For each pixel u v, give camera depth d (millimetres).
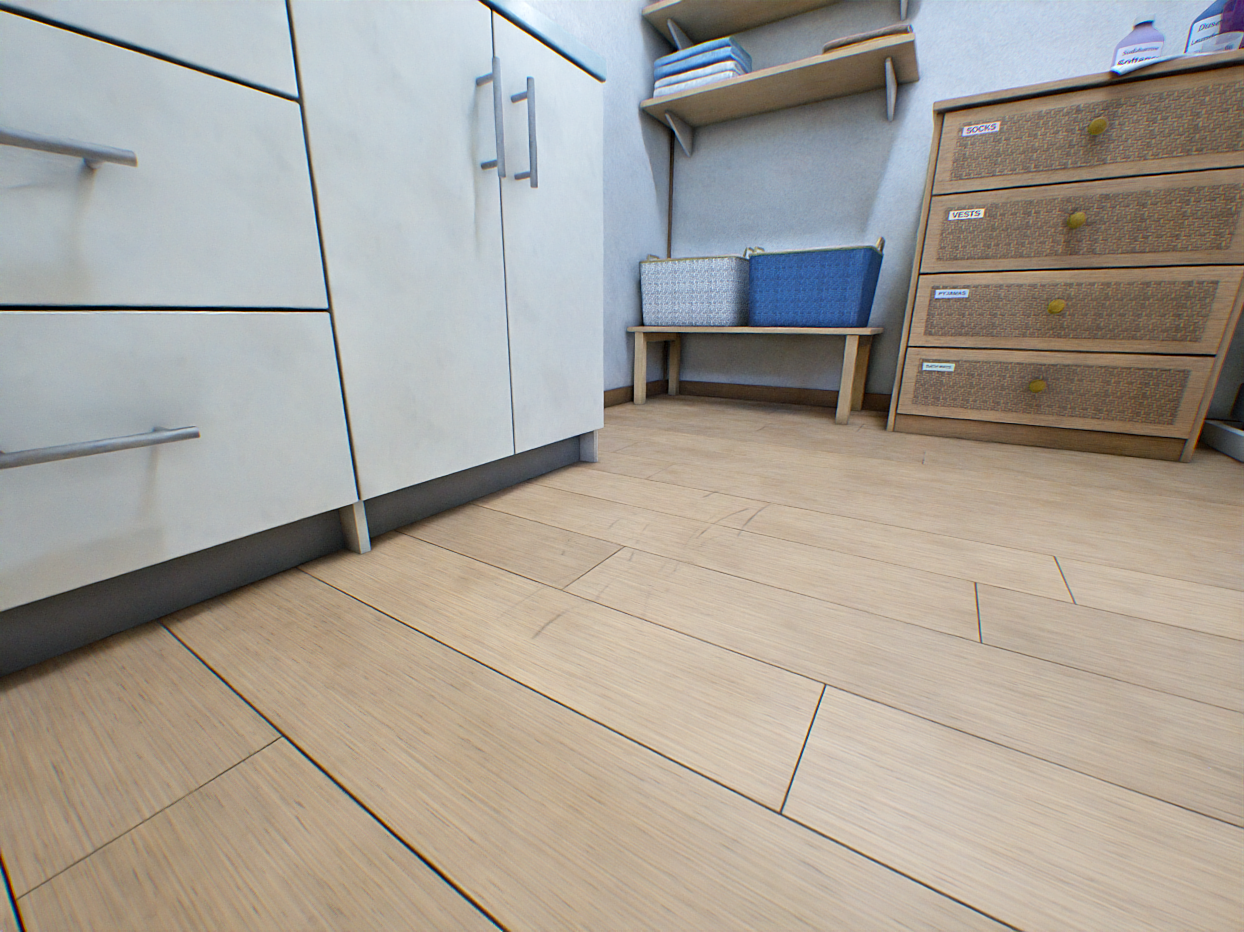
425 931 280
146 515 509
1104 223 1188
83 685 470
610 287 1920
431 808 354
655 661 509
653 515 896
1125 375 1234
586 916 288
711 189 2081
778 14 1764
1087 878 303
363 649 528
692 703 453
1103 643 531
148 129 461
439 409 796
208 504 554
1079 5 1390
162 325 495
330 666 501
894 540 790
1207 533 809
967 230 1335
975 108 1265
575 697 460
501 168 764
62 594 508
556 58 878
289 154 562
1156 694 456
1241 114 1029
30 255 413
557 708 447
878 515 892
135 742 406
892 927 281
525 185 868
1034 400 1346
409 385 743
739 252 2083
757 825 341
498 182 818
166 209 482
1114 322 1221
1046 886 299
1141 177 1136
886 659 510
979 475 1126
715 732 420
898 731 419
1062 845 323
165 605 585
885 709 444
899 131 1692
